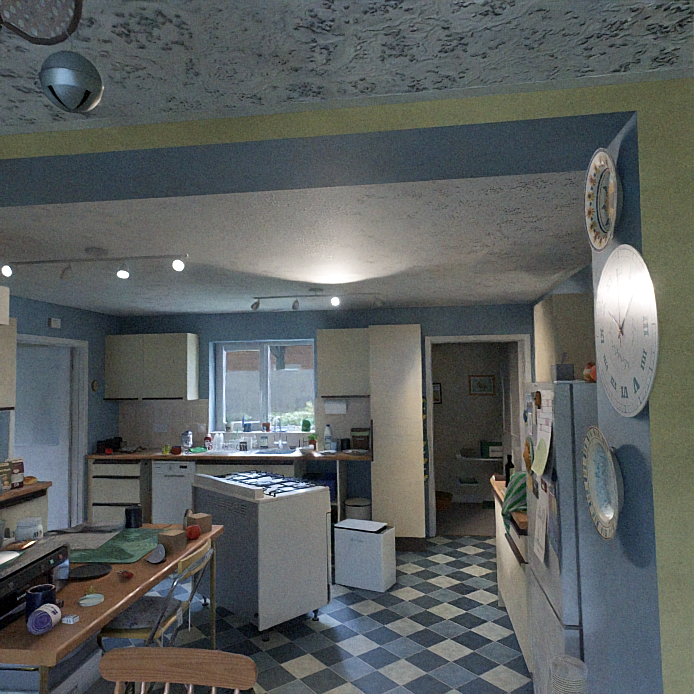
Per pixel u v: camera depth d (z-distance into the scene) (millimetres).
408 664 3222
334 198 2299
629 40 1246
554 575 2254
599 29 1204
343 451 5523
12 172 1772
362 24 1172
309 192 2220
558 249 3307
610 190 1590
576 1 1113
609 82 1417
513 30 1201
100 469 5695
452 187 2188
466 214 2557
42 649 1583
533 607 2724
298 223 2662
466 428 7340
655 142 1407
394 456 5283
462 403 7363
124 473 5656
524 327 5750
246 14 1135
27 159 1670
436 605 4038
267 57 1286
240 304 5526
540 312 3839
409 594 4247
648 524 1401
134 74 1351
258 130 1558
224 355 6411
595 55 1301
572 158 1723
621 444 1577
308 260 3503
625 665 1596
